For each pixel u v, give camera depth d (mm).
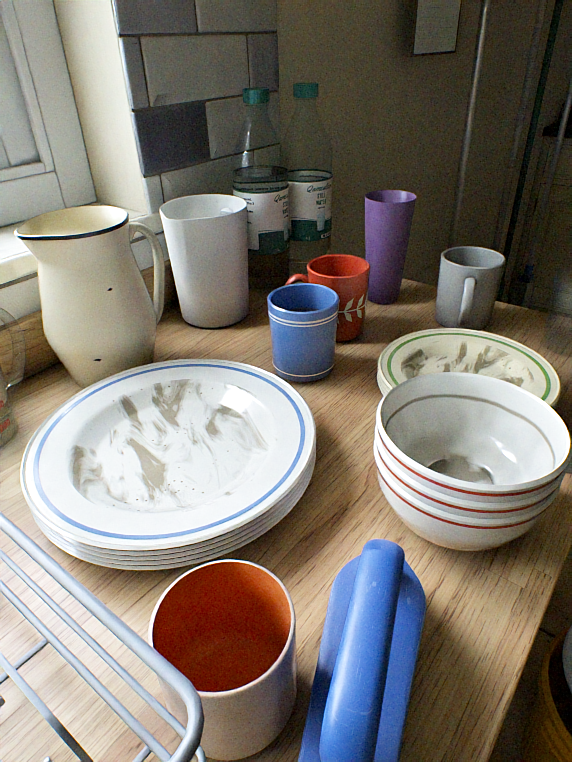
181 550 371
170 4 652
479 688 326
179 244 656
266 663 341
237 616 348
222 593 332
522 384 557
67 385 625
